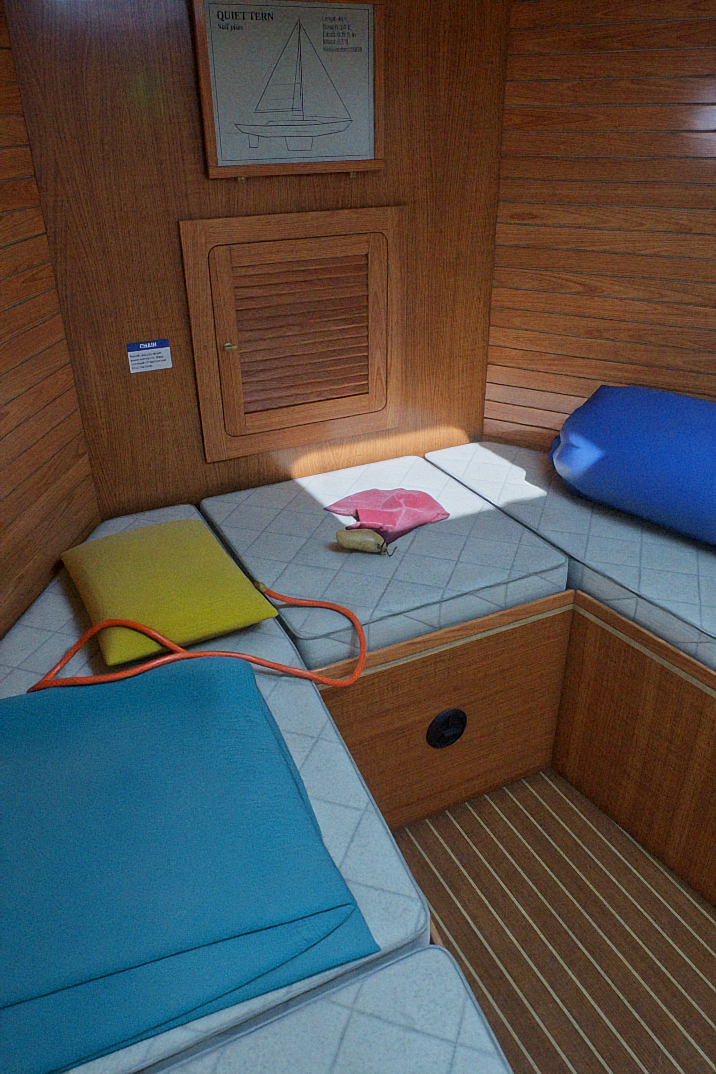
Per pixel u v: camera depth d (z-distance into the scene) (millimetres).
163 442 1992
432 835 1864
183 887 1016
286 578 1720
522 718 1907
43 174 1627
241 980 914
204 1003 892
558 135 1972
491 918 1671
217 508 2029
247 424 2059
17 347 1582
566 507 1999
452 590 1670
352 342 2099
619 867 1778
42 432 1695
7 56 1501
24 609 1651
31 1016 879
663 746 1685
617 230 1996
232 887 1015
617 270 2034
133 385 1897
